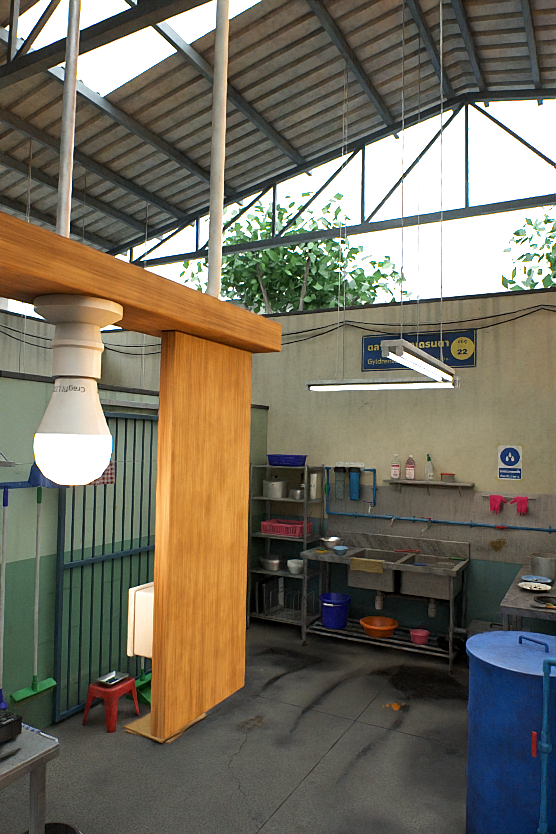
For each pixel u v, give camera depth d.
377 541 5.565
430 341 5.452
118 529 4.258
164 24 4.199
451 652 4.674
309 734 3.665
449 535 5.287
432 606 5.018
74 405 0.452
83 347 0.458
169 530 0.566
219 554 0.642
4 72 3.410
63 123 0.459
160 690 0.561
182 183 6.410
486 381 5.201
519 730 2.435
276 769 3.256
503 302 5.162
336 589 5.780
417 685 4.455
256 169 6.377
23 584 3.533
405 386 4.377
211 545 0.628
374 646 5.314
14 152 5.421
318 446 5.944
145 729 3.645
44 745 1.953
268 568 5.765
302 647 5.253
